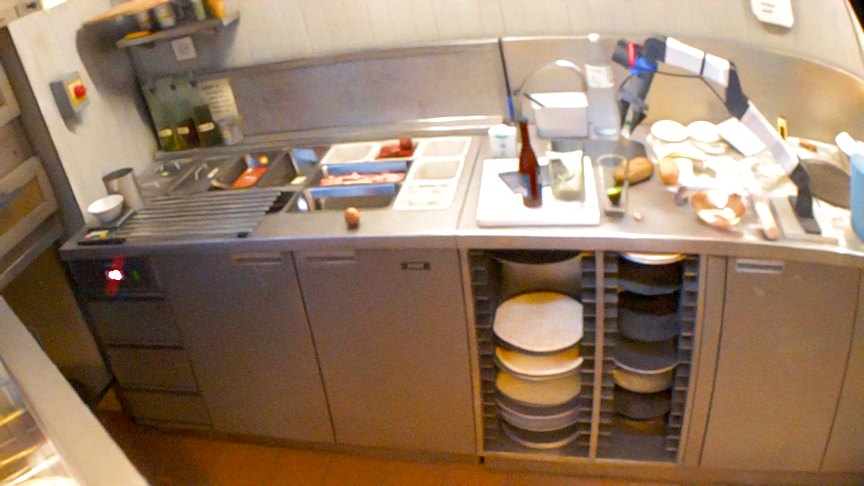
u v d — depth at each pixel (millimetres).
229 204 2248
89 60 2585
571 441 2011
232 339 2353
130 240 2312
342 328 2116
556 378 2060
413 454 2390
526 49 1992
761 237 1274
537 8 1921
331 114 2494
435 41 2159
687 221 1435
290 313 2177
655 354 1725
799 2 1241
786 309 1315
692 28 1636
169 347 2542
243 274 2173
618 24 1794
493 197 1759
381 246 1864
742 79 1584
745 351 1455
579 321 1882
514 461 2171
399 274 1912
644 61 1371
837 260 1119
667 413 1870
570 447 1994
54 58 2431
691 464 1733
